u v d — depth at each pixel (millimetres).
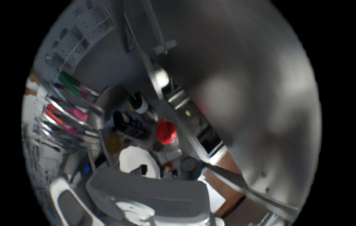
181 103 816
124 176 124
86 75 310
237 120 90
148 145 605
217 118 133
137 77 623
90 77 342
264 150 60
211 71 84
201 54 79
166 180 128
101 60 325
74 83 182
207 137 723
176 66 147
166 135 372
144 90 577
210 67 81
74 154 514
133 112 679
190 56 97
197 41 68
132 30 179
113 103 599
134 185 110
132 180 119
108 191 88
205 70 92
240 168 132
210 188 569
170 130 400
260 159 70
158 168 525
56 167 286
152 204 86
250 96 56
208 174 1280
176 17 58
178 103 824
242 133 91
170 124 416
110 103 576
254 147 77
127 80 581
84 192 710
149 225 77
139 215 69
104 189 89
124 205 70
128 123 416
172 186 115
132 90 597
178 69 148
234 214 782
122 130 425
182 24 62
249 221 439
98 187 85
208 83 103
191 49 85
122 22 93
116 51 352
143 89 567
